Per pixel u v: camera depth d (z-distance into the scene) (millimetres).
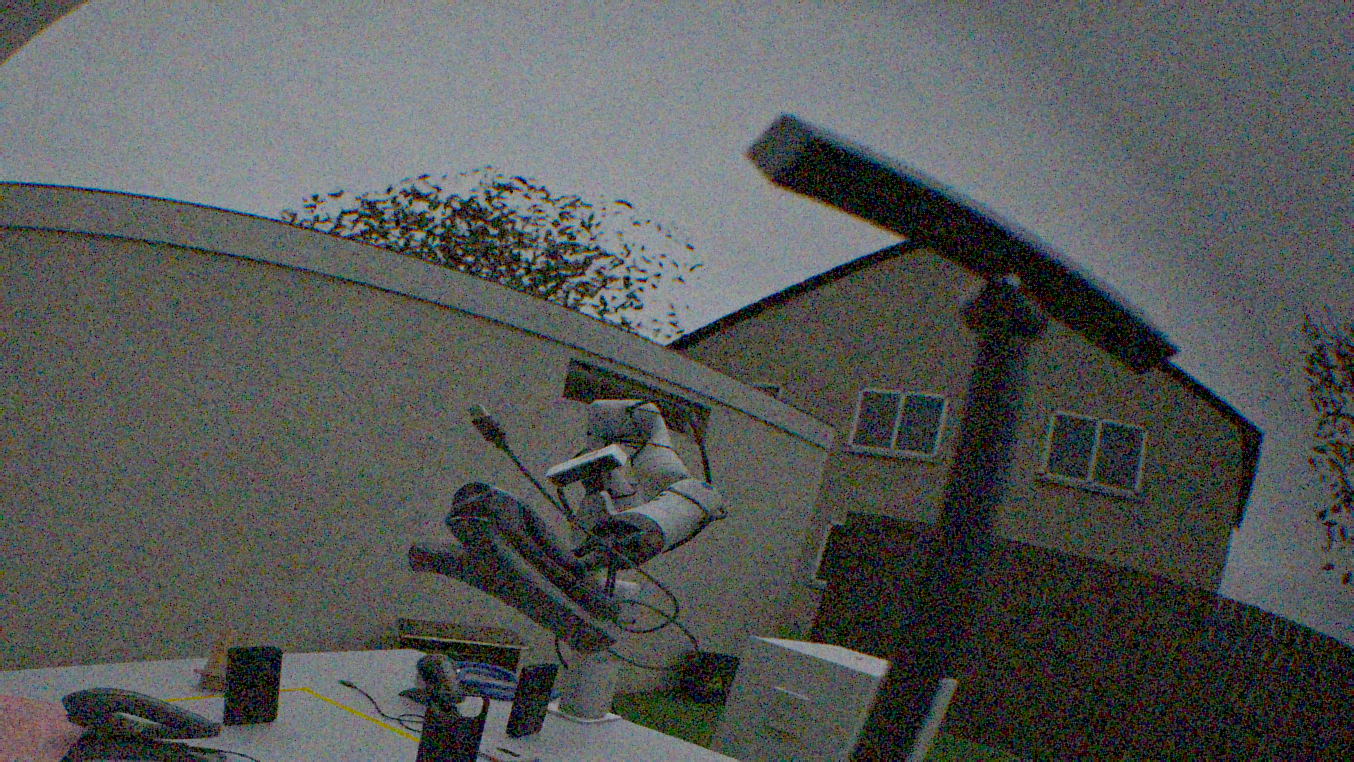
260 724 1213
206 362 2328
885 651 5051
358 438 2841
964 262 141
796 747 2984
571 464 793
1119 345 157
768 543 4920
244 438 2577
